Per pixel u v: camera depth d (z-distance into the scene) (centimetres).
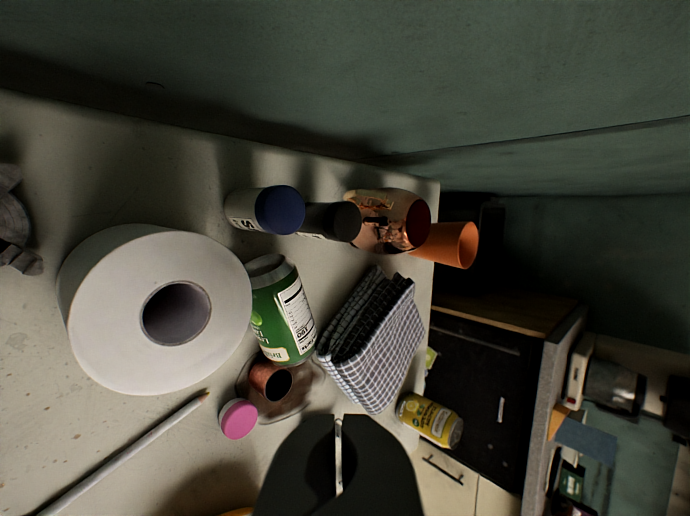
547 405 92.1
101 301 17.5
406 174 54.0
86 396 25.6
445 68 23.2
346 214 32.2
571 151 49.1
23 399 23.1
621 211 122.9
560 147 46.7
